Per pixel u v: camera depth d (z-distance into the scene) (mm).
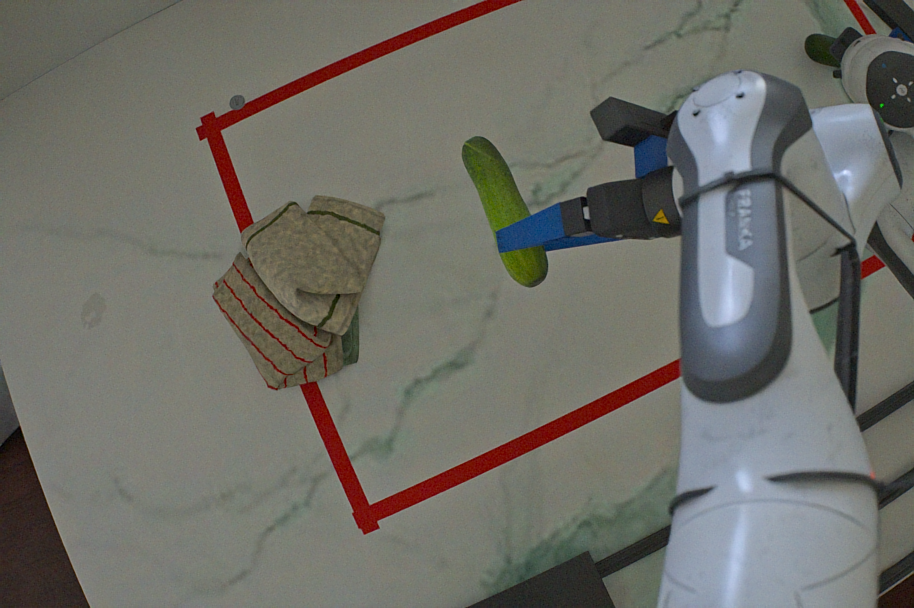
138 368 1034
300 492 1010
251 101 1103
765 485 337
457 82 1110
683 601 325
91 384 1029
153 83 1108
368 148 1091
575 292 1060
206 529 998
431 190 1082
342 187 1081
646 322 1054
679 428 1030
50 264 1058
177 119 1098
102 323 1044
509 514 1009
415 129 1097
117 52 1118
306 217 1039
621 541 1004
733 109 459
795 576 302
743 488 342
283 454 1018
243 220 1071
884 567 997
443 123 1099
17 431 1801
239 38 1121
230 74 1110
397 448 1022
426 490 1013
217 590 984
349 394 1033
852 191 512
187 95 1104
